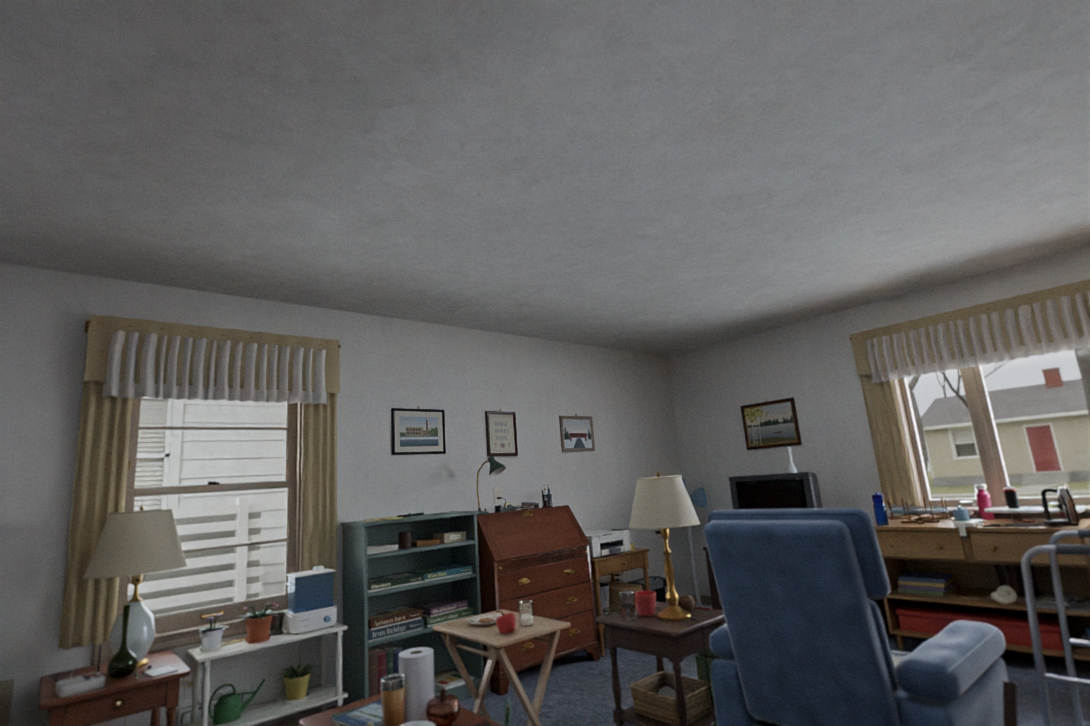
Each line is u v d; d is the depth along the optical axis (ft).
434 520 12.533
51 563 8.471
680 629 7.888
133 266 9.267
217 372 10.182
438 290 11.416
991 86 6.286
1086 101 6.691
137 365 9.432
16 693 7.968
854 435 14.679
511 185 7.622
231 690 9.550
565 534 13.276
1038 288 12.120
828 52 5.580
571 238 9.428
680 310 14.074
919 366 13.376
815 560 5.968
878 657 5.725
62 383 8.978
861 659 5.749
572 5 4.808
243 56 5.095
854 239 10.360
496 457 14.025
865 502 14.356
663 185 7.917
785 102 6.301
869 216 9.424
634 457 17.293
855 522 5.960
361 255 9.489
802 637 6.181
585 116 6.289
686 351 18.846
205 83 5.386
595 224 8.975
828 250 10.805
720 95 6.103
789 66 5.736
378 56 5.210
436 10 4.758
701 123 6.570
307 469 10.942
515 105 6.021
